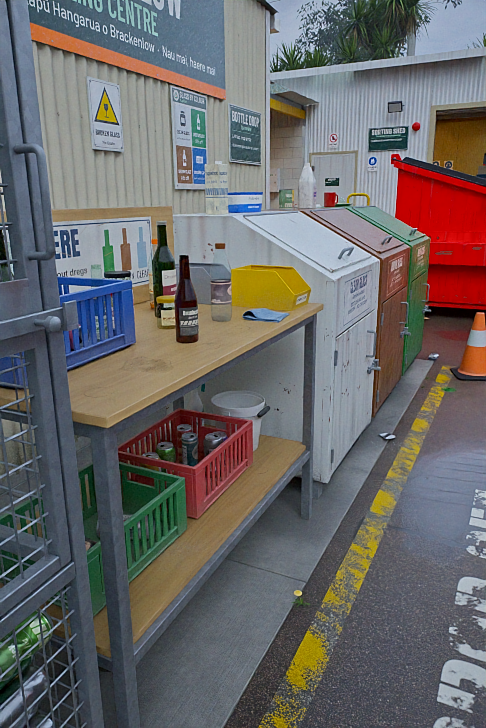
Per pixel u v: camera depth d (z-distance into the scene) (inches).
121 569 43.56
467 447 111.93
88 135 105.69
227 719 54.47
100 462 40.66
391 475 101.05
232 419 77.27
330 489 96.54
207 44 137.84
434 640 63.53
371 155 428.71
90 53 103.04
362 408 107.25
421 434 118.26
